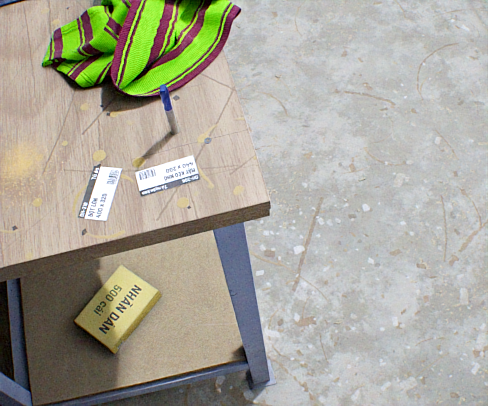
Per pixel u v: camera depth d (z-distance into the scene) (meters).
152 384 1.287
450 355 1.435
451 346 1.446
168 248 1.424
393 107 1.812
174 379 1.289
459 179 1.672
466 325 1.468
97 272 1.409
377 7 2.025
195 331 1.320
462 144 1.727
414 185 1.675
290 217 1.661
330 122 1.804
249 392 1.440
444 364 1.426
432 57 1.897
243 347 1.312
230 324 1.321
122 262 1.416
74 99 0.809
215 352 1.293
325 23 2.005
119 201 0.723
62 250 0.698
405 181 1.684
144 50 0.793
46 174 0.752
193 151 0.749
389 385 1.416
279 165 1.746
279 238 1.633
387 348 1.461
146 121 0.778
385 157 1.728
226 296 1.354
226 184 0.722
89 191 0.733
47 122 0.794
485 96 1.805
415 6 2.015
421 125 1.772
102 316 1.322
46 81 0.830
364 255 1.587
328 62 1.919
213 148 0.749
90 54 0.821
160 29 0.803
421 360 1.437
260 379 1.417
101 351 1.314
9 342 1.513
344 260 1.586
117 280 1.361
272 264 1.599
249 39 1.996
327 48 1.949
